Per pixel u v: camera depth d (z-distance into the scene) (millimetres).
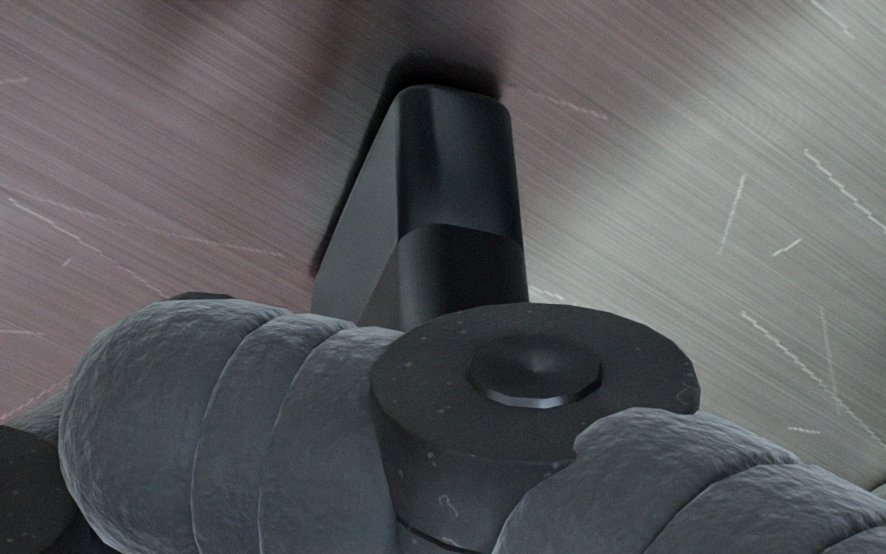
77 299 189
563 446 96
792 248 188
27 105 167
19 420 131
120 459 109
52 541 112
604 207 181
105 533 114
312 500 104
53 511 115
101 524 113
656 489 91
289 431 105
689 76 168
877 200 182
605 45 164
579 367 104
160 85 165
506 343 107
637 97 169
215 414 107
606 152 175
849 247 188
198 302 116
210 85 166
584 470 94
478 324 111
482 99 163
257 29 161
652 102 170
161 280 187
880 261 190
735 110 171
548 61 165
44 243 182
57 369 198
